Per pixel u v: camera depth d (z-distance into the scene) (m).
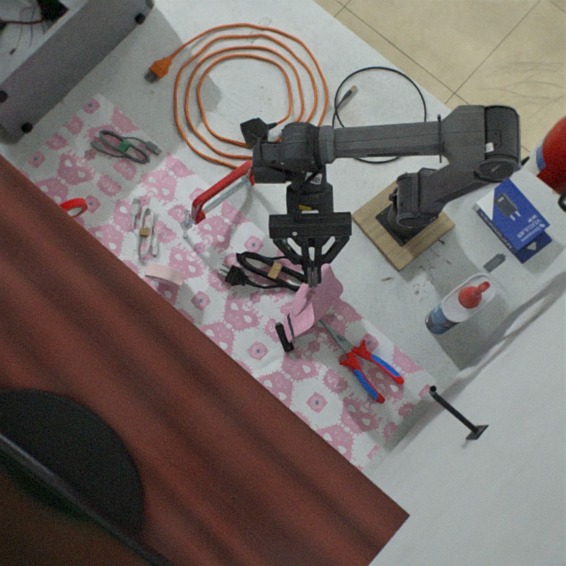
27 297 0.613
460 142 1.015
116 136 1.473
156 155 1.474
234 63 1.514
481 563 0.533
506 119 1.017
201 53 1.518
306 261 1.227
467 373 1.291
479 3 2.402
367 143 1.049
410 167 1.473
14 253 0.620
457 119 1.023
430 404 1.384
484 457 0.753
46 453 0.574
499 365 1.080
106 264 0.619
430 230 1.430
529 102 2.338
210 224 1.448
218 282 1.423
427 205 1.243
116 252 1.436
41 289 0.615
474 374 1.216
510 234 1.412
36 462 0.498
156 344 0.606
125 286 0.616
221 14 1.534
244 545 0.577
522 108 2.334
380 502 0.584
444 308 1.252
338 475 0.587
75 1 1.381
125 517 0.571
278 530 0.579
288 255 1.222
